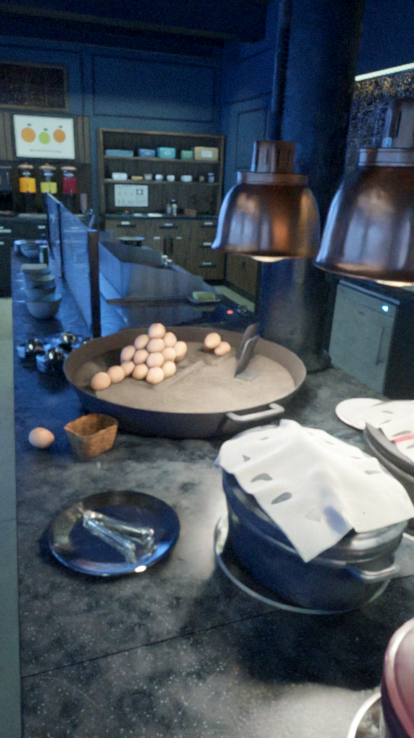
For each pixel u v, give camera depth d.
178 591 0.810
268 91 5.508
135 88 6.350
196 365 1.566
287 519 0.749
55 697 0.642
